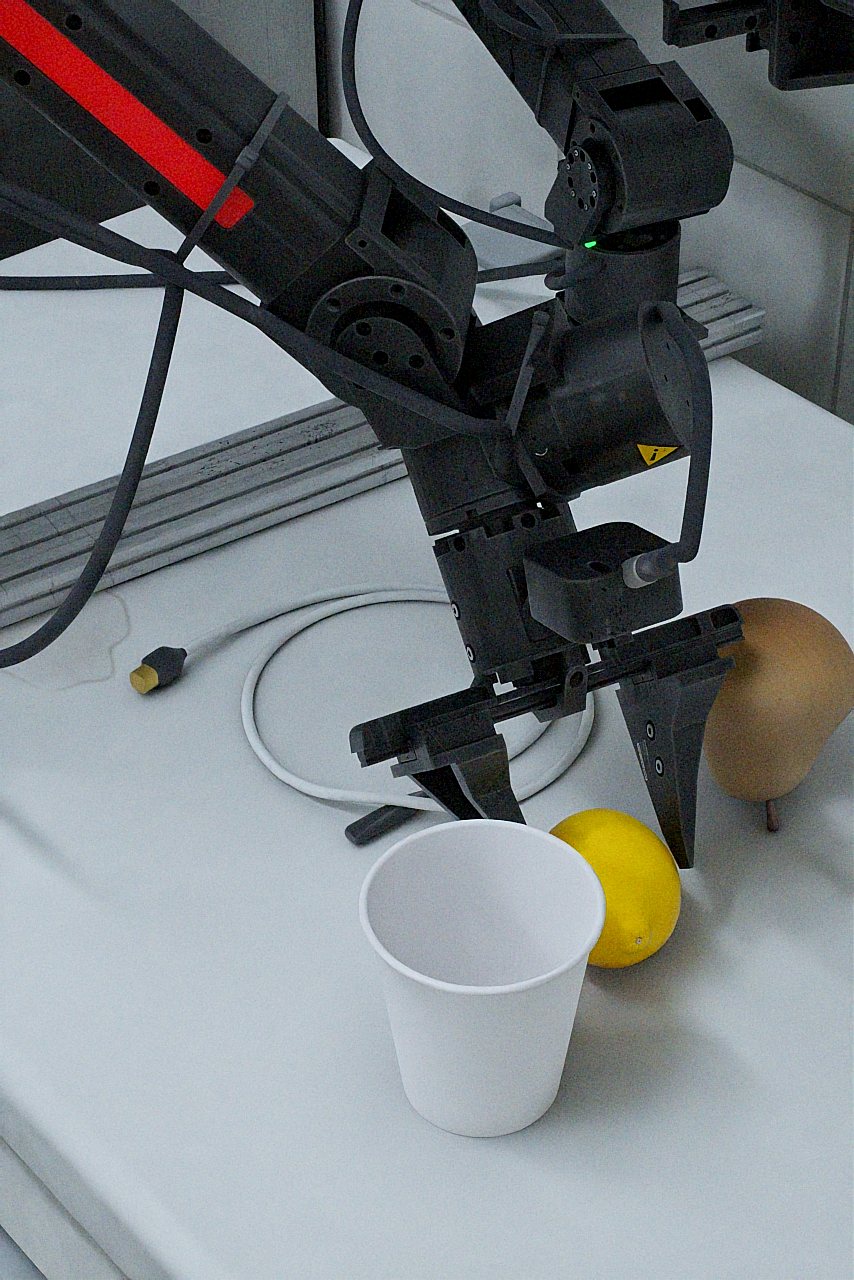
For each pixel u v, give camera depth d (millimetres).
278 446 1259
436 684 1138
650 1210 897
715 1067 951
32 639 929
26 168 1611
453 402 917
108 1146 924
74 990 987
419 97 1687
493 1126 920
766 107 1425
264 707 1126
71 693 1136
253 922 1016
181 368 1359
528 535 948
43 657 1157
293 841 1055
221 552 1222
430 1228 891
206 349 1375
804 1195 901
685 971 991
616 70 1272
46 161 1619
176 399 1334
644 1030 966
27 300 1419
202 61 884
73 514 1215
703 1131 926
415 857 921
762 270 1485
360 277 898
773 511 1245
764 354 1515
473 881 937
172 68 866
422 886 930
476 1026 874
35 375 1355
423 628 1171
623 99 1266
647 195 1239
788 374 1505
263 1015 975
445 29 1633
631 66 1276
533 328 936
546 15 1274
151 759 1098
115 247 884
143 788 1083
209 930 1013
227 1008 978
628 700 1005
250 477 1237
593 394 922
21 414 1324
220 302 895
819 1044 960
